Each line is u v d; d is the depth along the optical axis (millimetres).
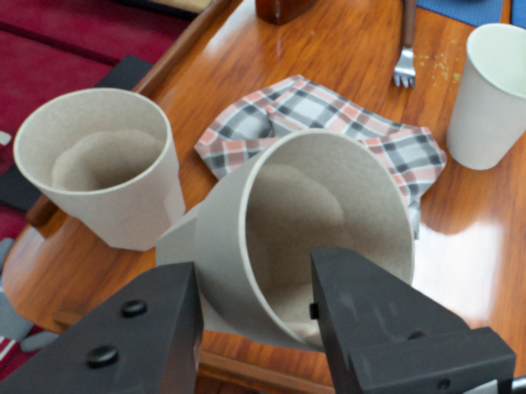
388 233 190
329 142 163
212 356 271
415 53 494
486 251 382
